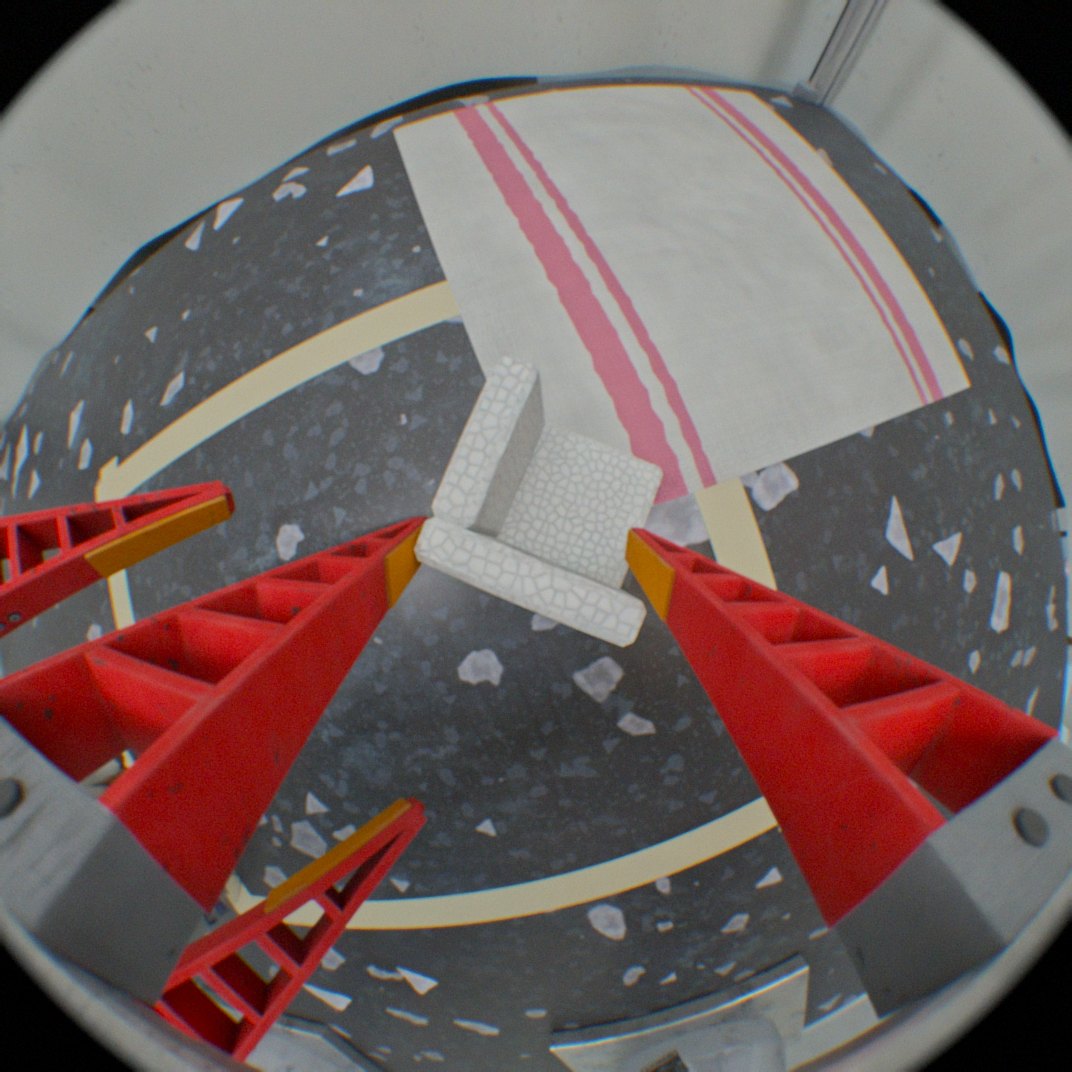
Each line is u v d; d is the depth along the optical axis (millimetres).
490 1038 126
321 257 173
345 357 165
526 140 175
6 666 165
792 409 154
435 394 162
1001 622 137
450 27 133
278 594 58
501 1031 127
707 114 175
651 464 141
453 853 144
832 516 150
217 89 99
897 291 158
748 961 127
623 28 143
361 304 168
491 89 462
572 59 168
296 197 180
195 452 166
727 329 158
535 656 151
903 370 153
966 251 153
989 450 147
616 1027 119
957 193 129
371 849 56
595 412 157
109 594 162
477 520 99
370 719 151
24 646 165
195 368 171
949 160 113
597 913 138
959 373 151
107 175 106
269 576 61
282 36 90
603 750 146
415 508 158
